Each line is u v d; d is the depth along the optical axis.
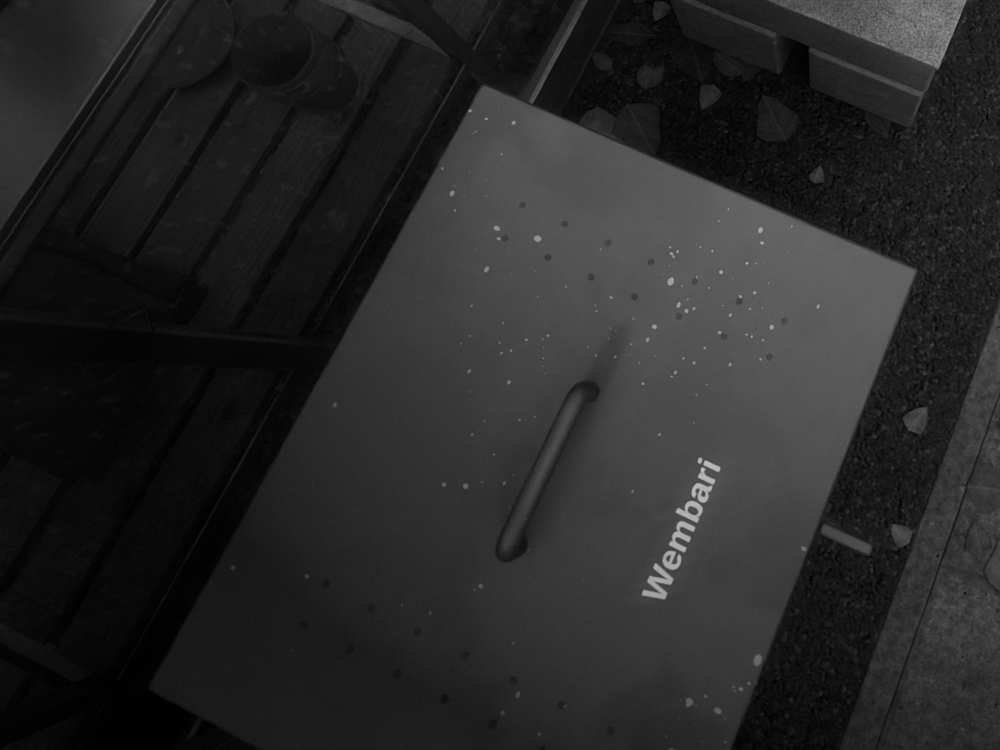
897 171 1.623
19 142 0.781
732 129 1.647
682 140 1.642
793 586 0.756
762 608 0.751
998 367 1.526
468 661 0.741
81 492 1.199
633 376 0.804
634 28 1.699
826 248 0.835
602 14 1.676
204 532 1.207
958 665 1.402
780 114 1.650
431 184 0.854
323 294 1.275
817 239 0.837
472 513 0.773
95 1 0.818
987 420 1.502
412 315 0.820
